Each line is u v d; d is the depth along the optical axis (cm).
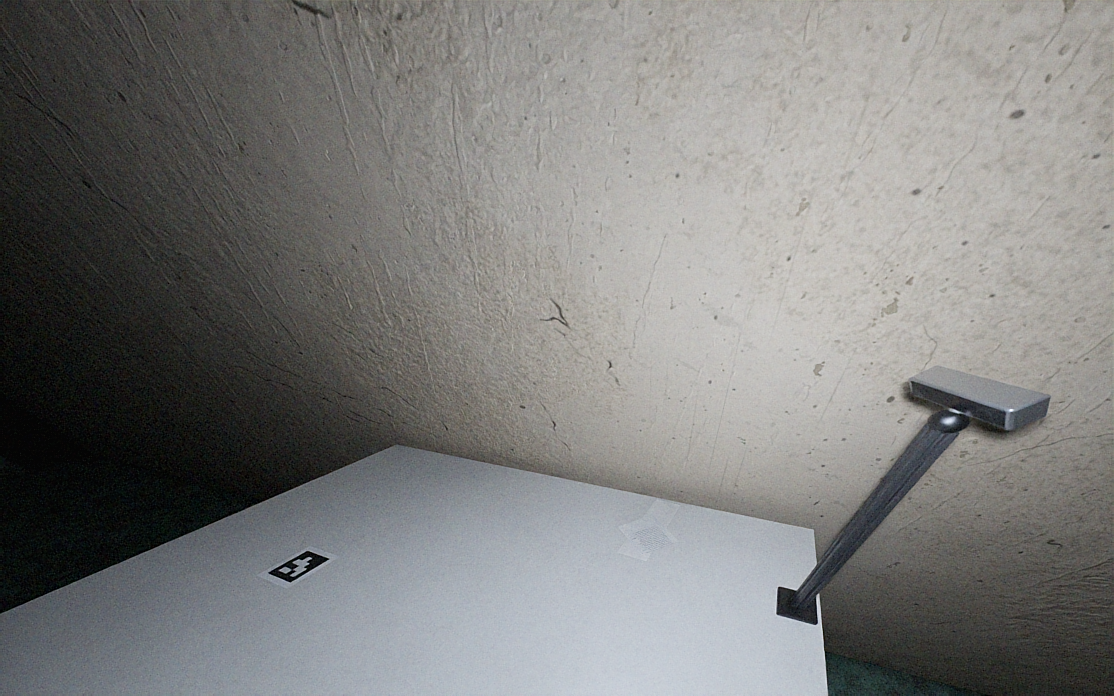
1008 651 91.0
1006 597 77.6
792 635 50.9
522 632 50.4
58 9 51.1
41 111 63.7
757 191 42.5
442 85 44.2
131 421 165.2
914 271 43.4
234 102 52.9
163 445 176.1
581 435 81.5
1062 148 33.8
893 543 76.3
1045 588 72.6
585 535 69.1
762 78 36.2
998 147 34.8
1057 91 31.7
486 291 62.7
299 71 47.7
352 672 44.9
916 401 54.1
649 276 52.8
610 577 59.8
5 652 46.2
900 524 72.0
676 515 75.5
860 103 35.5
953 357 48.6
